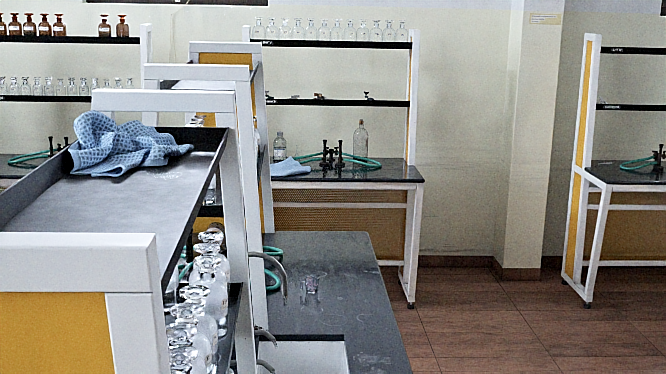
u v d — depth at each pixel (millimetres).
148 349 648
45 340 649
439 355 3986
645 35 4961
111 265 628
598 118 5078
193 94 1559
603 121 5084
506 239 4986
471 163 5106
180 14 4775
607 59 4986
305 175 4270
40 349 650
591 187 4681
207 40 4822
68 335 649
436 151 5073
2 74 4805
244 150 2171
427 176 5111
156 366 652
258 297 2279
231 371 2047
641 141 5132
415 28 4873
